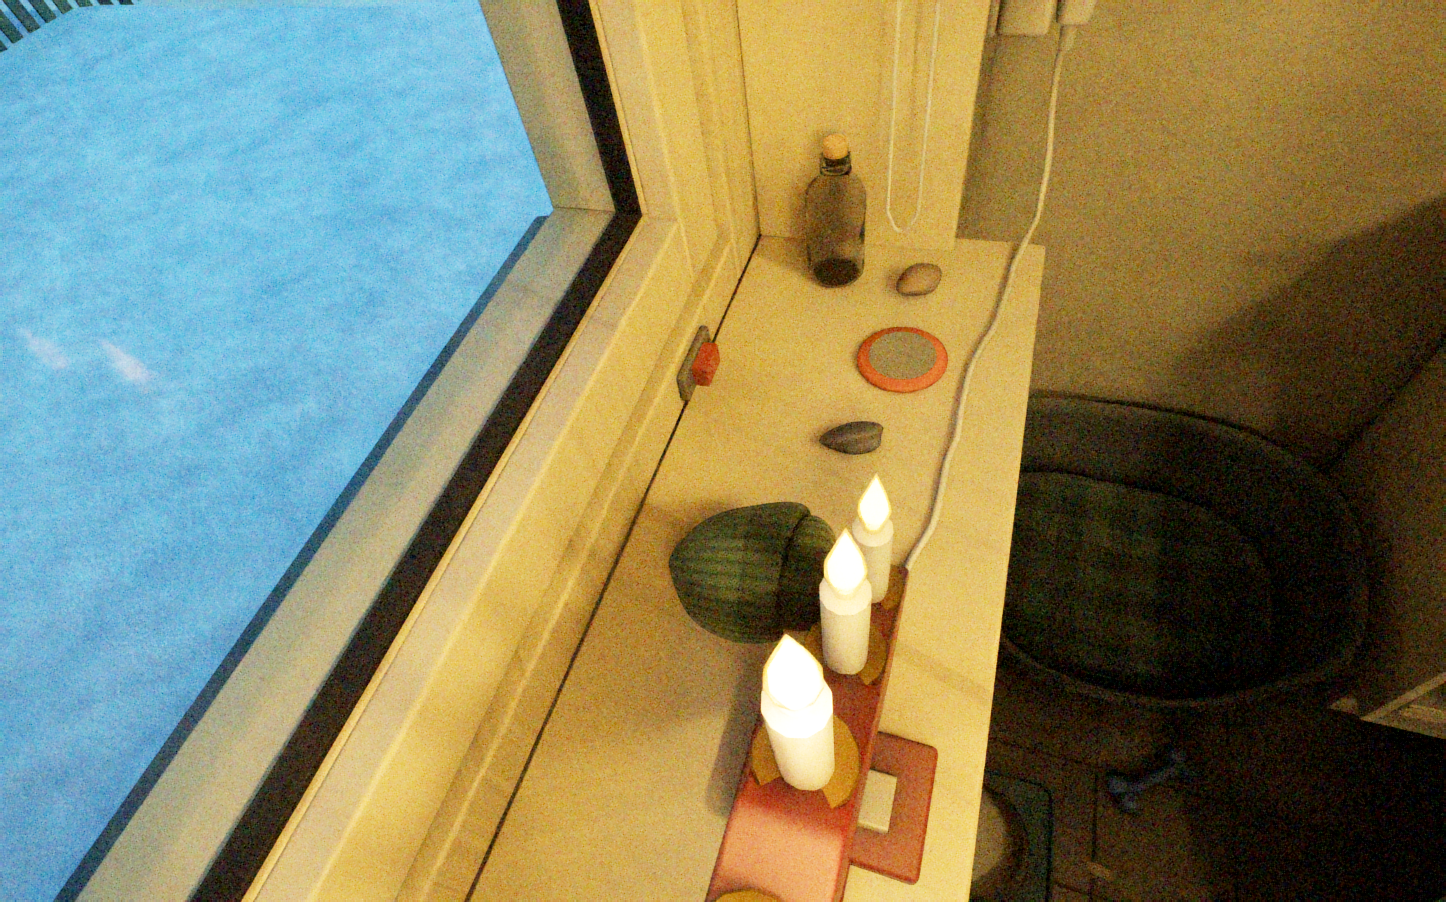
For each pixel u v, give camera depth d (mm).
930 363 460
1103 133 1062
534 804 346
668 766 347
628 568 413
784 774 182
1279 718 1271
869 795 310
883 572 284
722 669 371
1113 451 1488
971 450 425
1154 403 1427
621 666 380
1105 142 1071
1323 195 1035
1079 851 1200
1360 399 1276
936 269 498
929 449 430
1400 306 1125
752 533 342
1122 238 1180
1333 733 1246
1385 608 1158
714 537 348
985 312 487
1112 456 1498
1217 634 1290
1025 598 1375
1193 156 1048
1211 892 1144
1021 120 1084
